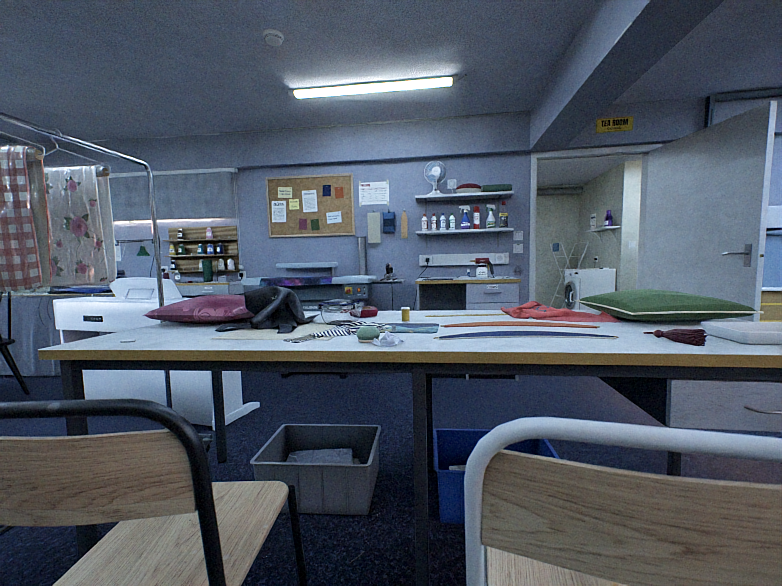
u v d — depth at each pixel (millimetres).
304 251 3697
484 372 970
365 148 3447
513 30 2112
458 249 3509
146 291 2512
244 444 2075
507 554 694
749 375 893
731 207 2503
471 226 3474
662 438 362
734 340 973
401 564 1230
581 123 2680
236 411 2406
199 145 3642
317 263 3558
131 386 2467
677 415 918
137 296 2569
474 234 3477
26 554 1334
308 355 990
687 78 2756
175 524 799
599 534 390
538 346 971
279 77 2568
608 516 385
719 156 2581
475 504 431
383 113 3210
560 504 402
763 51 2440
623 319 1368
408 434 2143
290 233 3683
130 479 498
